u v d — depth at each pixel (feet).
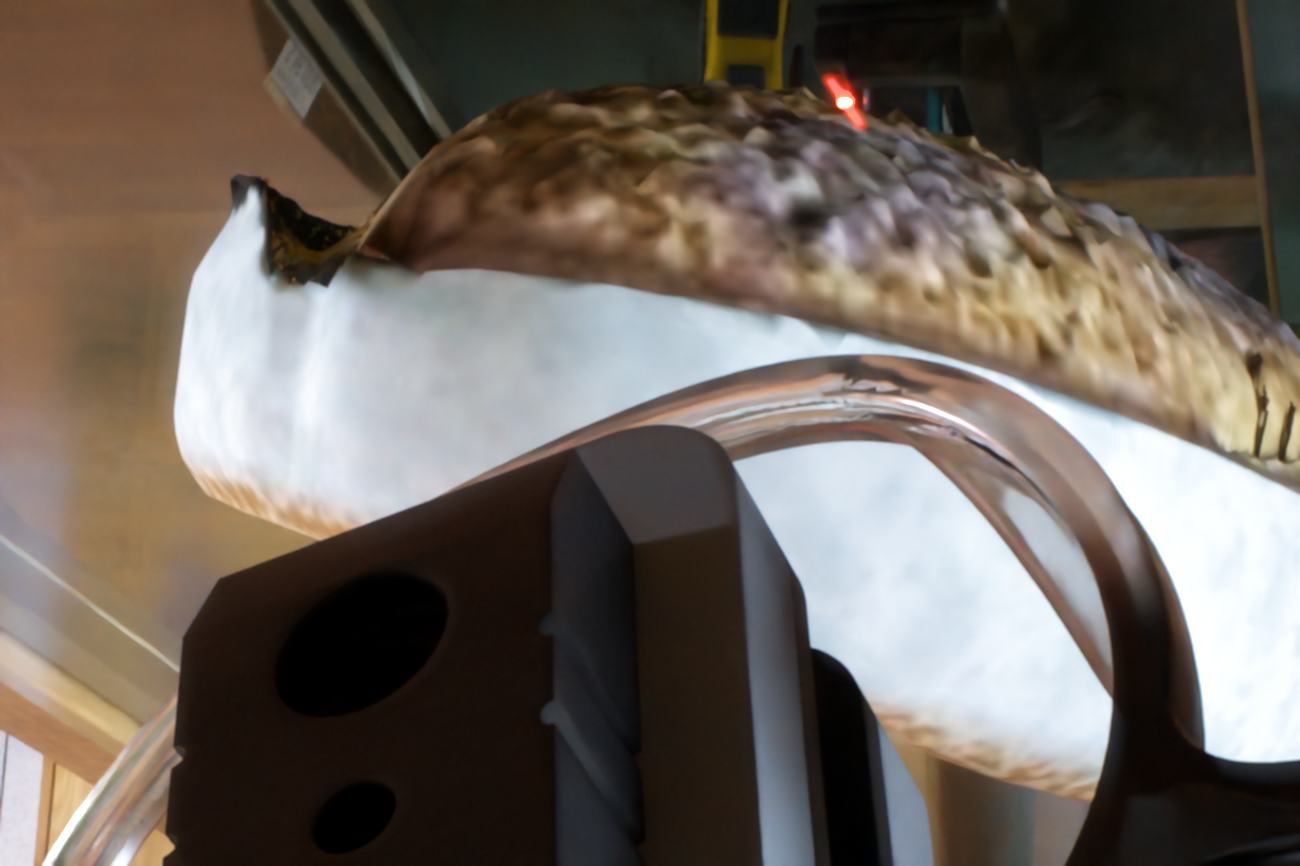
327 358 1.840
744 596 0.402
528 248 1.804
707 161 1.838
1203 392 1.949
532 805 0.360
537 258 1.800
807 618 0.428
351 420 1.828
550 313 1.783
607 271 1.793
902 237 1.844
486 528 0.394
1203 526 1.929
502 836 0.359
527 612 0.381
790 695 0.407
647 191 1.813
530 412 1.780
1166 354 1.935
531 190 1.822
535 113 1.885
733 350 1.778
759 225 1.813
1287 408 2.016
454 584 0.390
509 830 0.359
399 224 1.840
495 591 0.386
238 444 1.932
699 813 0.382
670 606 0.407
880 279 1.822
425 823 0.366
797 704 0.409
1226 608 1.949
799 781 0.398
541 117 1.878
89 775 4.160
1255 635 1.972
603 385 1.770
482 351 1.788
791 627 0.418
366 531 0.413
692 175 1.826
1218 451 1.934
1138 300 1.940
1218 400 1.961
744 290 1.794
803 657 0.419
